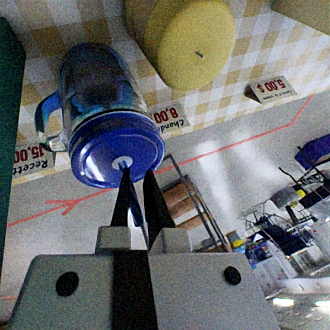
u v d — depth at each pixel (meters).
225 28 0.133
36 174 0.318
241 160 2.431
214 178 2.577
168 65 0.139
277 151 2.632
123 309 0.050
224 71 0.291
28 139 0.261
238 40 0.258
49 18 0.173
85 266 0.059
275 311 11.657
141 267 0.062
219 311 0.060
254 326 0.059
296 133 2.390
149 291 0.056
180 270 0.066
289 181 4.310
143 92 0.269
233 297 0.064
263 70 0.318
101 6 0.179
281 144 2.491
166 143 1.598
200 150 1.882
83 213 2.028
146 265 0.063
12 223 1.700
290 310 10.725
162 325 0.053
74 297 0.053
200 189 2.709
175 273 0.065
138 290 0.055
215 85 0.306
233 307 0.062
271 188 4.213
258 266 16.198
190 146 1.763
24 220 1.731
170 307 0.057
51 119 0.250
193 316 0.057
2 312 4.239
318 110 2.118
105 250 0.075
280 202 4.768
